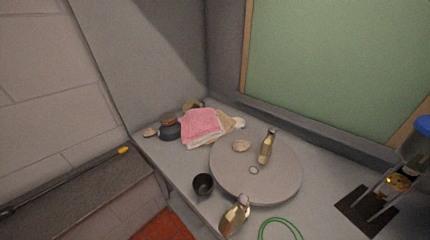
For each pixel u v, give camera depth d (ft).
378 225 1.416
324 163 1.998
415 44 1.237
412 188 1.102
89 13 1.638
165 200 3.826
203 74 3.182
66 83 1.802
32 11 1.437
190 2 2.384
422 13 1.155
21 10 1.392
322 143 2.198
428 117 0.987
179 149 2.242
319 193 1.680
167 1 2.142
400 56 1.316
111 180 2.036
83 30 1.656
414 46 1.244
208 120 2.463
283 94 2.189
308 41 1.717
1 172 1.704
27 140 1.754
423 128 0.920
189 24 2.517
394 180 1.091
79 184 1.997
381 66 1.417
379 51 1.386
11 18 1.371
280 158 1.893
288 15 1.741
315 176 1.848
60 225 1.618
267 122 2.712
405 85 1.367
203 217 1.524
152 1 2.012
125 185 1.974
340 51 1.568
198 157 2.116
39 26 1.499
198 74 3.084
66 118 1.929
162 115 2.345
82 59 1.820
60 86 1.775
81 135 2.121
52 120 1.841
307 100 1.999
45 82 1.676
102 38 1.796
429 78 1.262
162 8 2.132
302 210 1.543
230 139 2.181
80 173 2.053
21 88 1.571
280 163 1.832
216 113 2.806
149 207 3.773
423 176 1.243
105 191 1.914
